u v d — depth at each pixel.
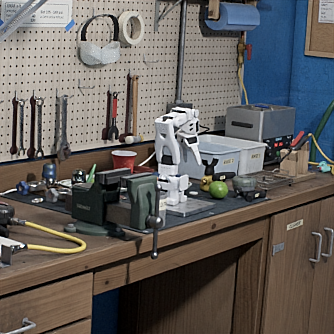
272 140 3.348
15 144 2.646
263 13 3.737
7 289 1.879
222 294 2.955
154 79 3.151
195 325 3.037
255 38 3.714
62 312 2.053
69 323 2.148
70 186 2.593
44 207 2.497
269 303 2.887
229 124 3.354
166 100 3.228
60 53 2.741
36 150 2.676
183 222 2.424
